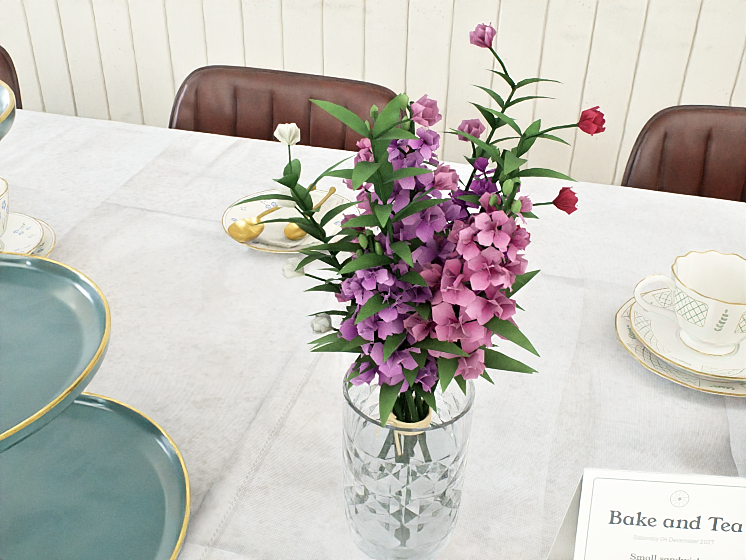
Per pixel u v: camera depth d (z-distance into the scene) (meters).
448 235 0.393
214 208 0.939
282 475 0.571
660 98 1.593
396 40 1.682
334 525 0.535
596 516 0.393
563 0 1.551
